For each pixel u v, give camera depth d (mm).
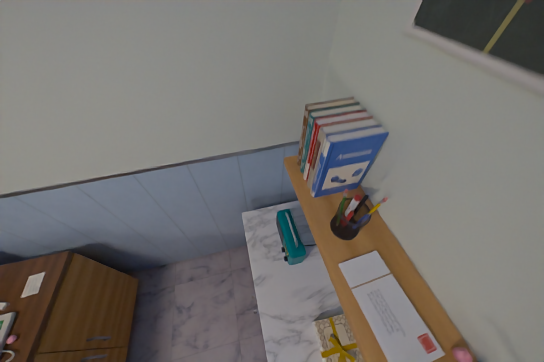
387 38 459
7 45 499
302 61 699
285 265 1011
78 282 1098
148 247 1478
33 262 1051
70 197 929
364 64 547
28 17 472
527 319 310
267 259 1031
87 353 1068
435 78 373
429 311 447
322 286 947
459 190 370
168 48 581
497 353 361
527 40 251
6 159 721
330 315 874
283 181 1232
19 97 588
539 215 275
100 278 1254
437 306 453
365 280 478
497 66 282
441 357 399
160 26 539
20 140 681
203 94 707
